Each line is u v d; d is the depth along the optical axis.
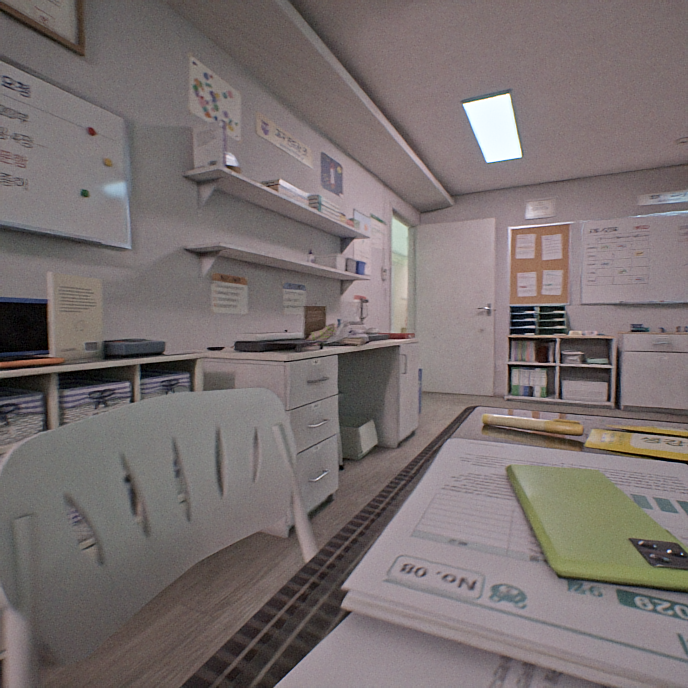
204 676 0.169
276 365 1.677
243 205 2.300
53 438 0.364
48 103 1.399
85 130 1.510
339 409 3.074
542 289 4.718
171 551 0.448
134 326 1.713
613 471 0.368
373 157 3.564
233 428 0.559
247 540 1.675
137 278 1.722
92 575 0.368
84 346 1.267
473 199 5.022
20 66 1.321
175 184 1.886
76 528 1.164
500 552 0.238
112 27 1.608
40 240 1.395
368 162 3.663
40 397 1.079
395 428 2.886
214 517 0.506
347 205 3.451
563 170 4.278
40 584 0.327
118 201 1.629
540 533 0.245
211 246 1.859
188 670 1.050
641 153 3.850
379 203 4.079
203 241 2.042
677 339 3.848
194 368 1.535
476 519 0.278
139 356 1.395
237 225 2.259
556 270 4.648
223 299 2.170
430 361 5.158
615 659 0.162
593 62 2.495
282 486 0.601
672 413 3.925
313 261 2.820
